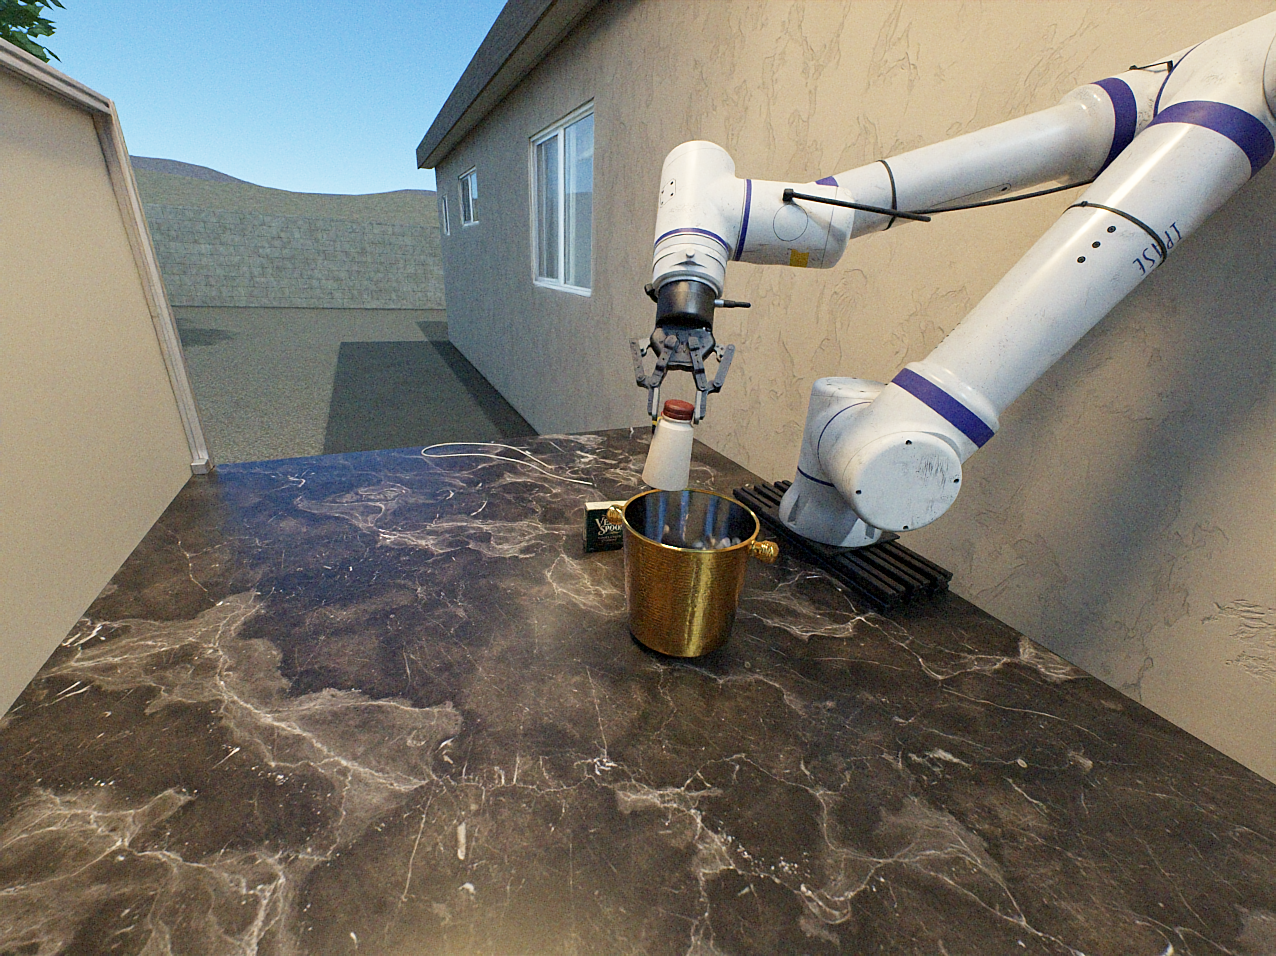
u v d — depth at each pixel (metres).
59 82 0.813
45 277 0.755
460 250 6.381
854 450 0.750
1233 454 0.774
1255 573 0.769
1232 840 0.528
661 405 2.320
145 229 1.035
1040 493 1.009
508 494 1.189
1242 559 0.779
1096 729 0.651
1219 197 0.604
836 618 0.830
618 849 0.486
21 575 0.635
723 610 0.685
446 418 4.477
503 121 3.999
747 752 0.591
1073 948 0.434
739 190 0.648
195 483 1.152
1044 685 0.717
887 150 1.204
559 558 0.949
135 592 0.793
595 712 0.631
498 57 3.200
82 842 0.467
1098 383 0.907
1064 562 0.987
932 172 0.742
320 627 0.744
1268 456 0.743
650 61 2.052
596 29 2.429
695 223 0.638
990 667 0.744
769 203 0.644
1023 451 1.026
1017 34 0.950
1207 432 0.795
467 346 6.808
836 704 0.664
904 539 1.292
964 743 0.620
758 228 0.652
